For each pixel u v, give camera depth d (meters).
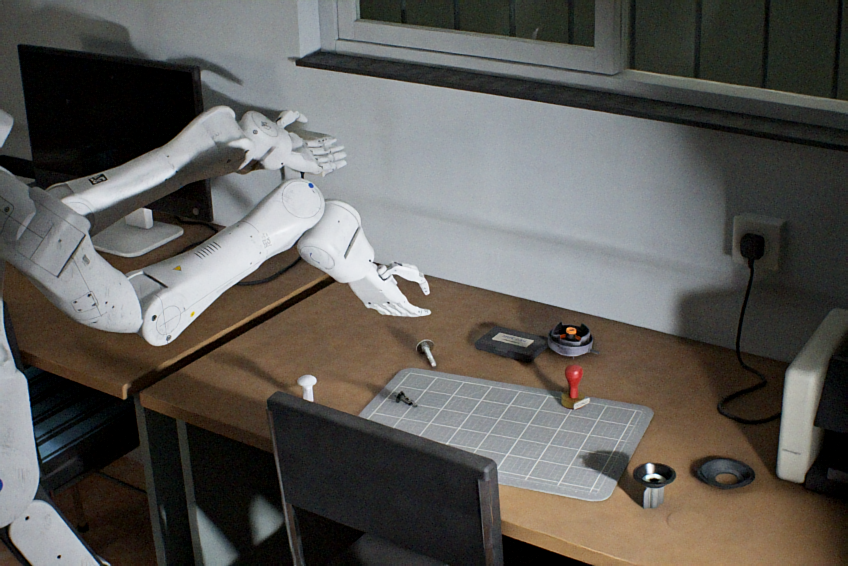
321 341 2.472
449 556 1.958
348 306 2.610
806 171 2.197
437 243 2.703
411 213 2.714
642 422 2.155
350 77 2.682
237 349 2.453
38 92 2.962
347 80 2.689
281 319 2.565
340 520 2.069
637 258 2.446
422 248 2.730
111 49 3.056
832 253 2.220
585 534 1.879
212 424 2.224
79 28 3.095
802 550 1.820
